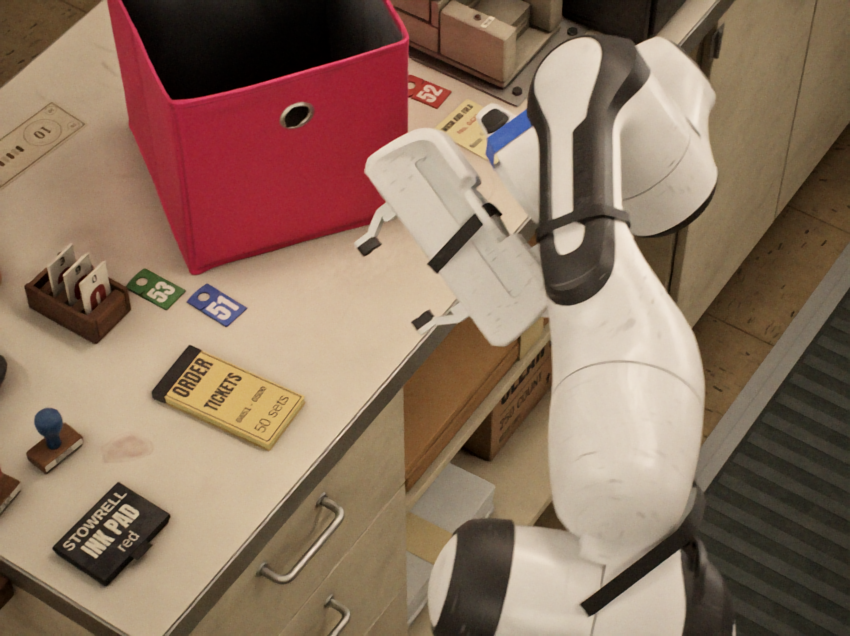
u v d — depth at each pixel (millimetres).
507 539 1406
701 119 1650
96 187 2425
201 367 2233
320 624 2426
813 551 3176
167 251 2359
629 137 1567
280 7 2444
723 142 2986
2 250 2360
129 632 2031
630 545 1400
